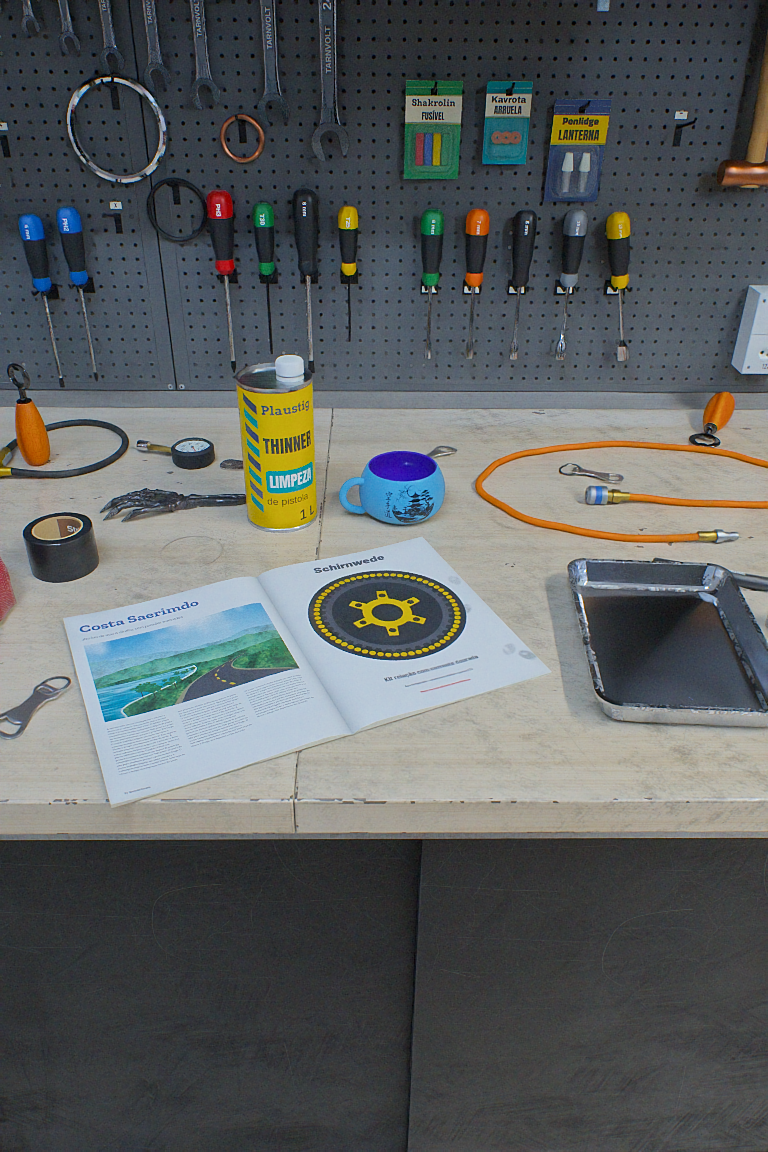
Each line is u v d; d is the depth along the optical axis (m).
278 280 1.306
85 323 1.311
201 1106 1.062
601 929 0.837
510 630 0.906
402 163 1.223
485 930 0.836
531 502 1.151
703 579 0.972
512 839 0.767
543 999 0.898
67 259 1.253
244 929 0.879
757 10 1.130
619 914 0.825
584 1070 0.972
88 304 1.322
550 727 0.787
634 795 0.719
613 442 1.297
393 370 1.383
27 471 1.188
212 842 0.809
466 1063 0.961
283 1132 1.098
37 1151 1.117
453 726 0.787
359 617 0.918
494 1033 0.930
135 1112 1.068
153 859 0.821
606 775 0.738
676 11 1.130
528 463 1.252
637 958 0.862
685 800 0.716
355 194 1.244
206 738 0.767
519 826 0.729
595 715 0.801
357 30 1.137
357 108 1.207
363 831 0.731
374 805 0.714
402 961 0.910
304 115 1.189
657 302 1.330
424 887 0.801
